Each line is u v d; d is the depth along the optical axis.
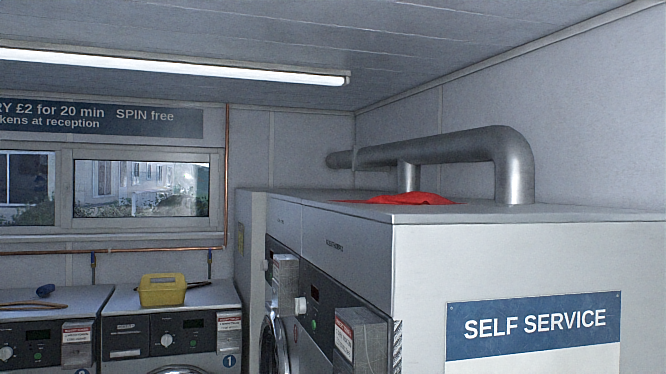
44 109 2.804
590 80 1.423
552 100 1.570
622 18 1.321
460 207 1.199
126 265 2.962
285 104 3.134
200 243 3.094
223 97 2.903
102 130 2.901
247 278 2.483
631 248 1.111
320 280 1.393
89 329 2.168
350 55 1.880
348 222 1.173
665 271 1.145
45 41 1.756
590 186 1.418
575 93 1.477
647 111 1.246
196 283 2.866
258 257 2.371
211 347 2.404
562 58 1.530
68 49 1.788
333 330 1.267
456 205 1.299
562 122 1.527
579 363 1.065
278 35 1.635
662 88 1.207
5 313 2.199
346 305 1.168
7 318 2.132
